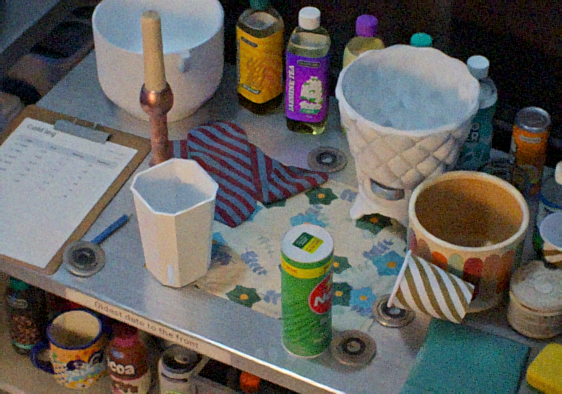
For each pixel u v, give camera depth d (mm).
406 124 2127
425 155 1969
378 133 1942
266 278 2033
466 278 1924
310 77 2194
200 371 2121
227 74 2385
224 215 2108
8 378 2336
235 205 2125
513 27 2130
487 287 1941
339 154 2229
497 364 1893
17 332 2327
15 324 2316
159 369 2215
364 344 1936
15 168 2199
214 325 1967
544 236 2003
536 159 2109
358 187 2124
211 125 2267
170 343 2315
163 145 2105
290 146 2249
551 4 2074
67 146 2239
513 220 1997
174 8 2341
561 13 2075
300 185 2155
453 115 2074
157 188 2005
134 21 2344
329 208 2143
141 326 1996
